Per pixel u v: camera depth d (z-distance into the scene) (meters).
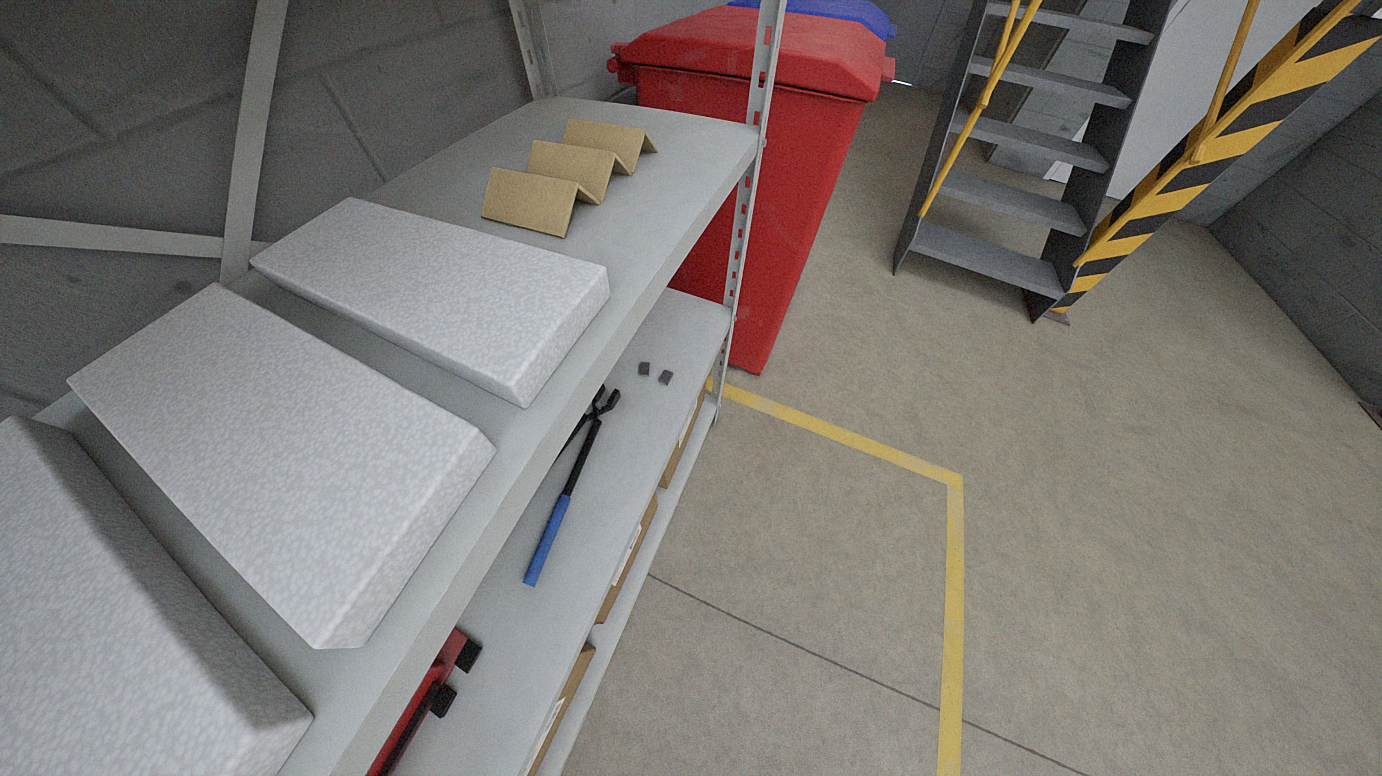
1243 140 0.915
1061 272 1.433
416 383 0.242
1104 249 1.298
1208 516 1.033
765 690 0.817
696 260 1.006
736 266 0.733
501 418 0.227
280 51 0.306
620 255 0.321
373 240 0.293
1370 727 0.714
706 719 0.785
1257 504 1.053
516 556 0.528
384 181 0.443
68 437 0.206
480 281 0.258
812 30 0.653
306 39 0.320
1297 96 0.808
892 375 1.355
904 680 0.821
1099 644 0.845
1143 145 2.087
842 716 0.784
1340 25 0.702
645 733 0.769
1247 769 0.687
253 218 0.313
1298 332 1.582
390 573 0.158
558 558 0.529
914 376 1.354
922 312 1.560
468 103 0.512
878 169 2.387
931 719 0.774
